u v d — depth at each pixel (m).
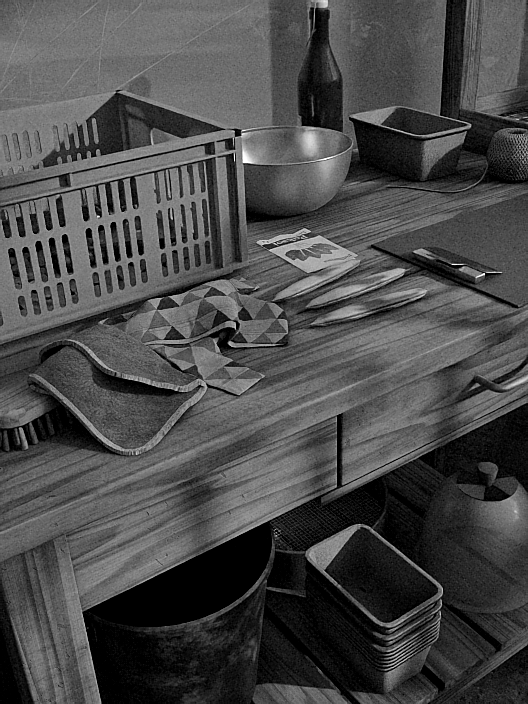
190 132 0.964
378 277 0.917
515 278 0.924
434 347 0.800
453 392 0.905
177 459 0.661
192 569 1.211
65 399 0.673
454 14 1.346
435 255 0.954
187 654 0.963
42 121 1.056
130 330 0.825
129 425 0.689
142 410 0.707
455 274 0.934
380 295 0.907
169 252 0.911
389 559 1.176
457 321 0.846
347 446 0.835
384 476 1.561
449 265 0.940
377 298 0.869
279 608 1.283
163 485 0.663
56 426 0.707
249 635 1.026
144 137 1.069
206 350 0.793
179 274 0.930
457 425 0.933
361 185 1.247
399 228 1.083
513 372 0.958
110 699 1.147
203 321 0.821
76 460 0.662
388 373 0.771
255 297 0.916
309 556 1.161
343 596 1.100
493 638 1.216
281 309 0.864
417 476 1.556
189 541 0.760
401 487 1.530
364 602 1.179
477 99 1.465
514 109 1.531
